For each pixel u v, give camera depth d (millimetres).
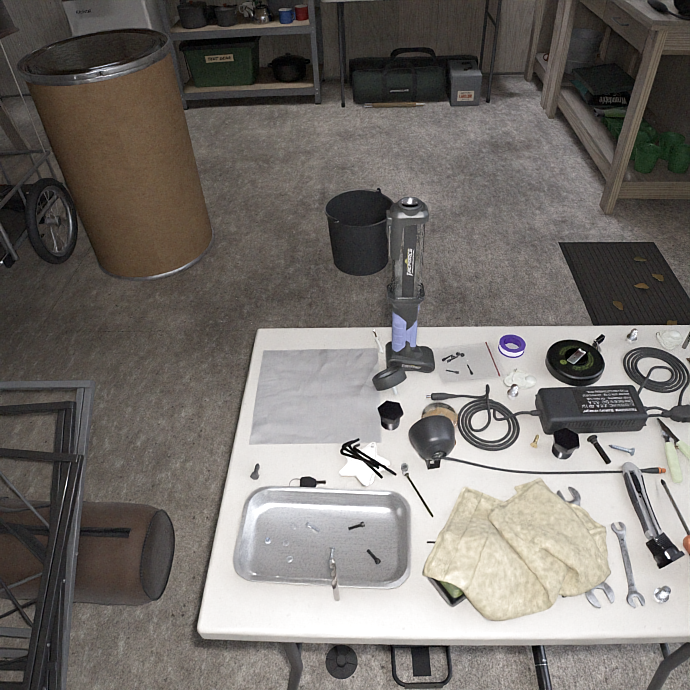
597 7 2686
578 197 2823
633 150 2684
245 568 771
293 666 1031
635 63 3328
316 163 3208
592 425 900
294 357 1083
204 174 3180
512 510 815
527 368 1035
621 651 1313
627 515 814
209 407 1935
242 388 1992
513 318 2190
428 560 733
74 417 1378
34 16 3931
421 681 1294
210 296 2375
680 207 2723
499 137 3358
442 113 3651
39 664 1173
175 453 1802
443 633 711
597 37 3546
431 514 830
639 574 750
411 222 813
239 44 3628
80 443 1372
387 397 1001
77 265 2592
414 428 853
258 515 839
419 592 751
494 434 932
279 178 3099
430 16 3874
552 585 709
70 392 2014
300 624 727
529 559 728
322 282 2407
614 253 2453
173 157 2220
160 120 2097
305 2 3840
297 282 2416
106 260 2451
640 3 2239
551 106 3476
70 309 2359
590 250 2473
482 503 838
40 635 1192
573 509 809
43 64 1960
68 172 2162
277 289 2387
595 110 3022
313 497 842
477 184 2955
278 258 2550
